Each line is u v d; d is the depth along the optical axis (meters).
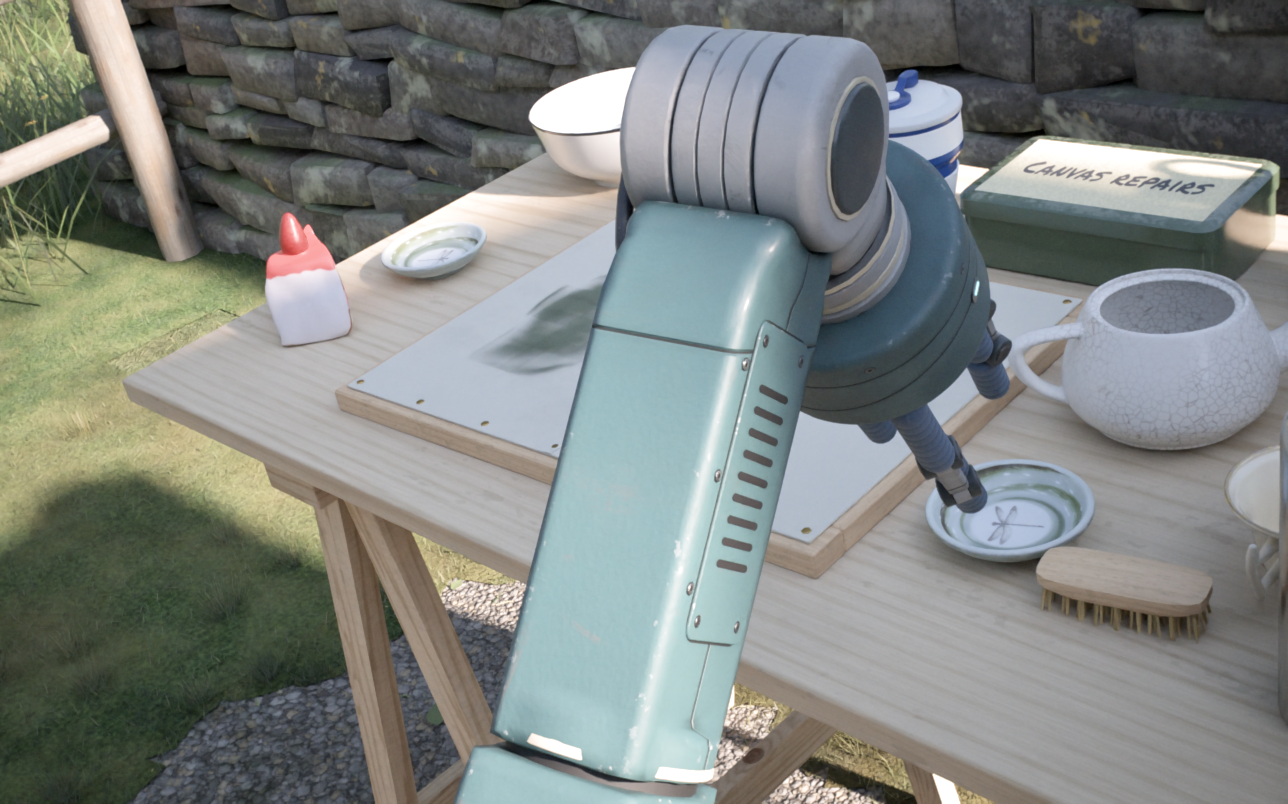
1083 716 0.812
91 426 3.051
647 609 0.484
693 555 0.487
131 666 2.348
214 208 3.781
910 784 1.855
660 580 0.484
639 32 2.487
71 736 2.230
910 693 0.851
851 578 0.946
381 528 1.292
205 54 3.491
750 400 0.499
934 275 0.583
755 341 0.497
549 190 1.563
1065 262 1.199
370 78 3.046
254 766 2.106
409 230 1.542
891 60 2.182
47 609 2.524
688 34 0.525
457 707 1.353
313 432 1.227
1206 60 1.876
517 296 1.320
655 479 0.491
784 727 1.626
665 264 0.506
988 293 0.629
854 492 0.985
